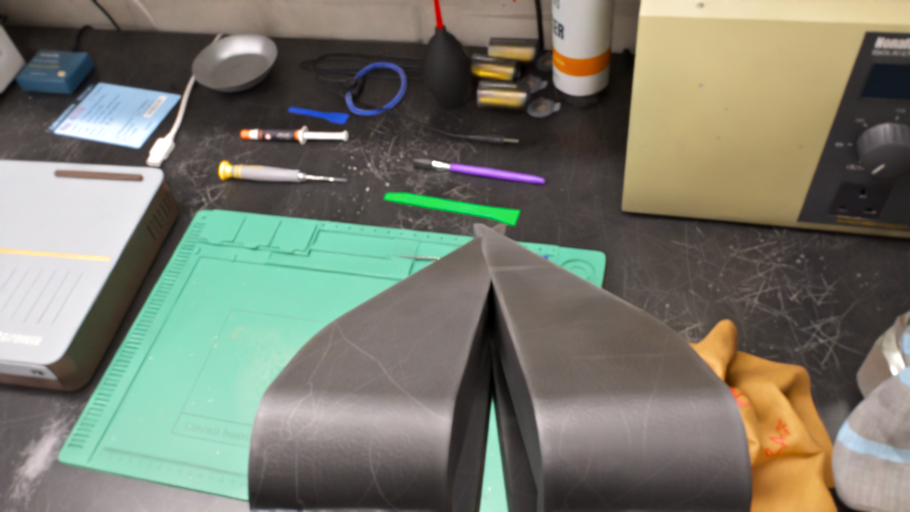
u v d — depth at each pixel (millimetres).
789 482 555
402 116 907
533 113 893
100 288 728
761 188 705
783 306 690
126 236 766
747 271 718
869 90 599
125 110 992
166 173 904
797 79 607
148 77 1033
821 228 727
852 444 537
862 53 576
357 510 73
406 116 919
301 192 857
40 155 954
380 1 1001
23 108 1022
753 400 597
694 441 70
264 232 808
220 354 726
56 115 1003
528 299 101
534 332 90
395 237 786
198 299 772
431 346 87
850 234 731
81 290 727
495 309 108
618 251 751
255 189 869
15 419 710
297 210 840
